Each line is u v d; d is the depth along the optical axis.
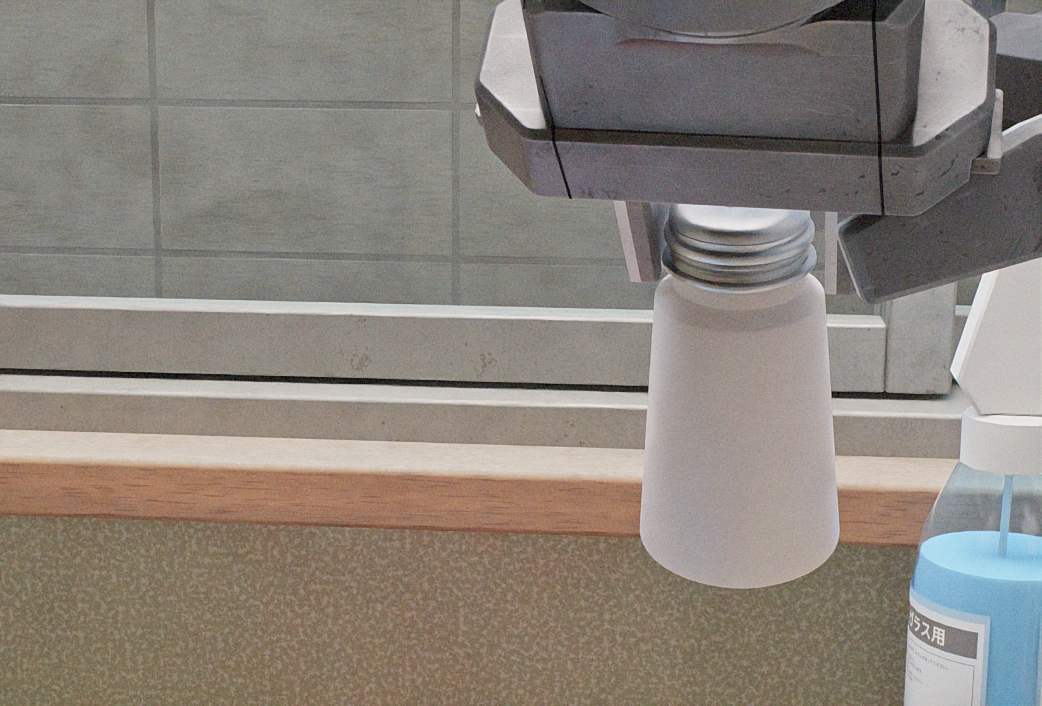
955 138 0.390
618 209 0.443
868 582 0.744
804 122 0.387
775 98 0.381
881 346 0.746
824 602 0.748
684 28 0.339
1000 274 0.613
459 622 0.765
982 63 0.396
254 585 0.771
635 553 0.752
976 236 0.417
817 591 0.747
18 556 0.779
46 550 0.777
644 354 0.756
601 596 0.757
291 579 0.769
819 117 0.384
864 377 0.749
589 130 0.401
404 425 0.747
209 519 0.715
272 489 0.710
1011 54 0.442
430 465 0.709
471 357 0.764
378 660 0.772
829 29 0.360
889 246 0.416
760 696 0.758
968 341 0.623
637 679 0.762
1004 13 0.500
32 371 0.796
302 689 0.778
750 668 0.756
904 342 0.744
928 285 0.419
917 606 0.639
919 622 0.638
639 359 0.757
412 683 0.772
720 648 0.756
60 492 0.719
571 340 0.758
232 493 0.712
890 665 0.750
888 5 0.358
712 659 0.757
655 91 0.386
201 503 0.714
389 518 0.707
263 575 0.770
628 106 0.392
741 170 0.401
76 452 0.726
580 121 0.399
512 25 0.422
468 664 0.768
